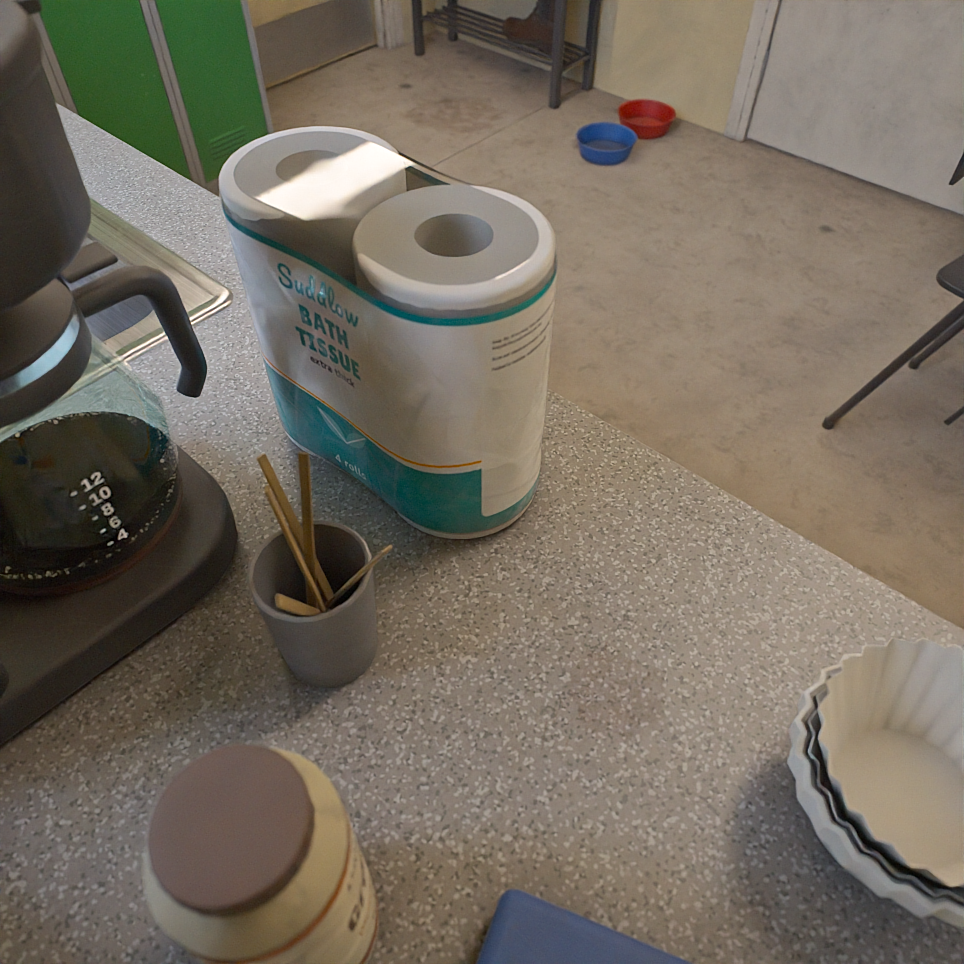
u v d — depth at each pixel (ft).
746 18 8.383
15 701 1.416
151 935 1.270
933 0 7.225
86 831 1.372
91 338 1.410
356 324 1.421
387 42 10.760
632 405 6.349
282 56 9.844
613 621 1.644
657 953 1.179
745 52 8.552
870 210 8.233
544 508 1.836
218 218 2.622
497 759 1.456
